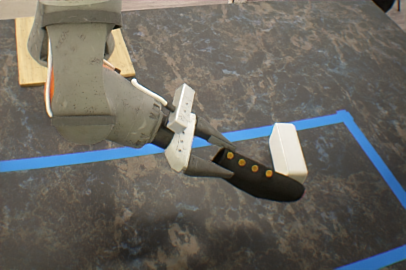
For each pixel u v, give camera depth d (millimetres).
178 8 1614
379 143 1173
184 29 1517
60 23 769
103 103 776
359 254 904
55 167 1035
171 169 1063
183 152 837
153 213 962
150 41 1450
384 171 1095
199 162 840
